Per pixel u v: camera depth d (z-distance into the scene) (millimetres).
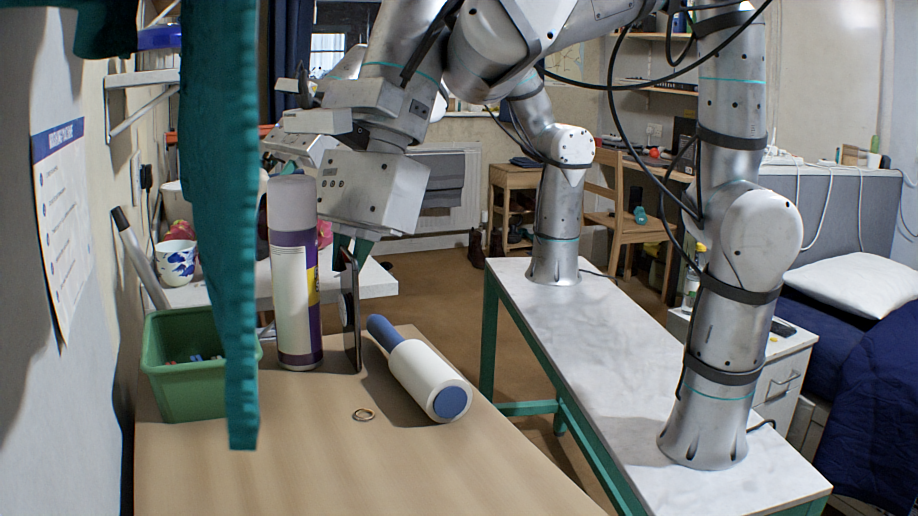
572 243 1615
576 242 1627
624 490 844
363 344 758
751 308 764
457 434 573
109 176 672
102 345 520
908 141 2286
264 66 3370
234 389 83
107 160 656
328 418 587
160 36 634
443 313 3112
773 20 2936
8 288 248
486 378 1926
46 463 260
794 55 2924
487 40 560
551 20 566
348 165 688
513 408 1981
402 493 480
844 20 2555
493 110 4090
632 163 3439
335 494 471
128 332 734
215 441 526
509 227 4228
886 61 2307
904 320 1472
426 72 673
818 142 2882
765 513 728
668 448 872
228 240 77
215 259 119
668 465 847
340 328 2873
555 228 1593
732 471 819
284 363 680
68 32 393
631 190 3437
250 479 477
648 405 1024
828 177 1968
